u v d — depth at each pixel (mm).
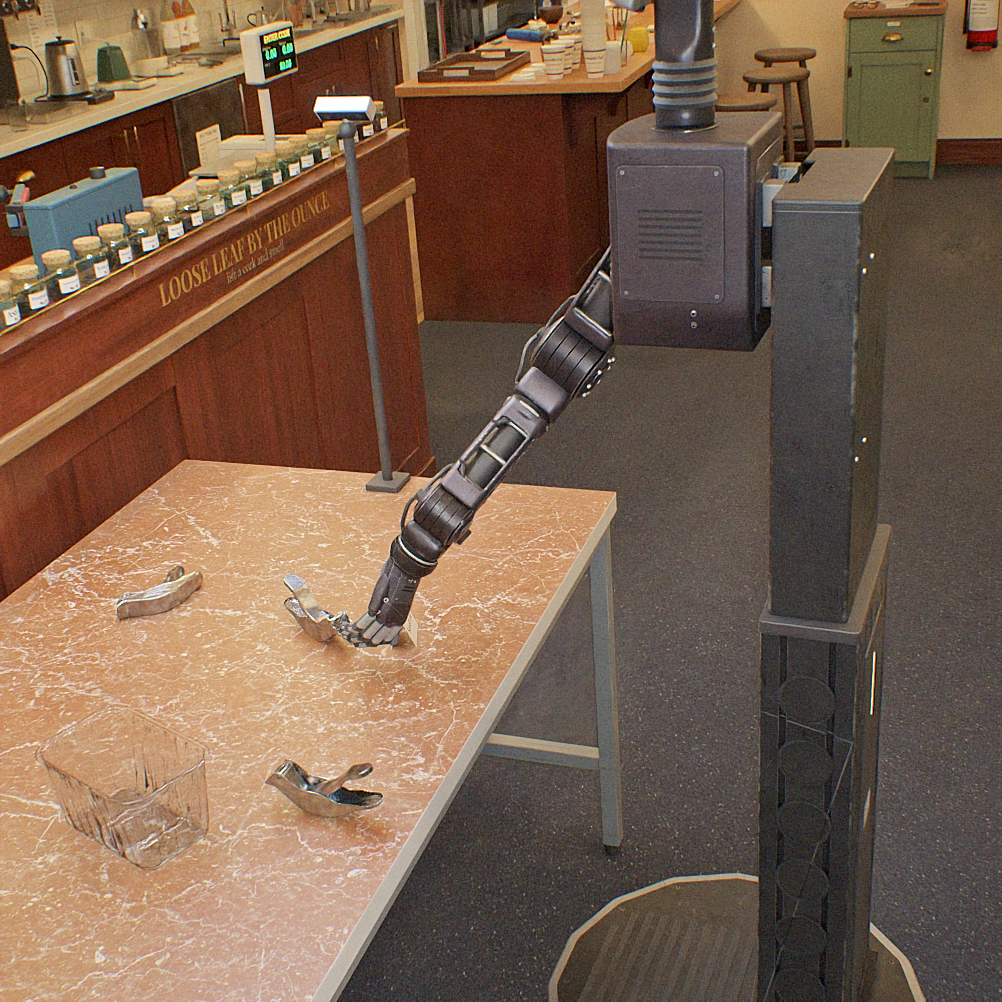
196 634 1983
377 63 7770
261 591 2087
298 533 2258
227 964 1382
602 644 2400
